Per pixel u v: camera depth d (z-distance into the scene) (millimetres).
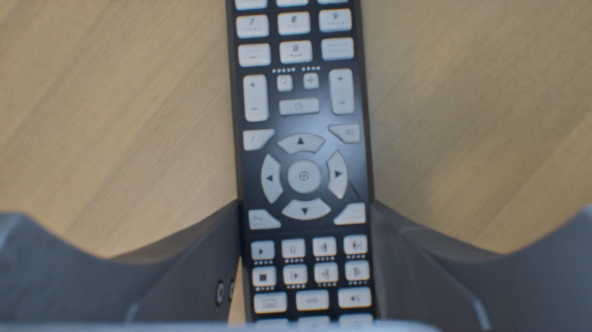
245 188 139
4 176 160
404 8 156
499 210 159
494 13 156
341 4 140
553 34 156
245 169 139
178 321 81
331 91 138
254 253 136
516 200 159
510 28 156
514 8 156
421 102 157
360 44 141
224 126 159
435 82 157
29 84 159
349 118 139
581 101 157
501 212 159
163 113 159
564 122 157
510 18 156
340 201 138
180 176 159
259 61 138
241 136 140
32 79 159
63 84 159
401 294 103
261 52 138
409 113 158
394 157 158
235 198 160
